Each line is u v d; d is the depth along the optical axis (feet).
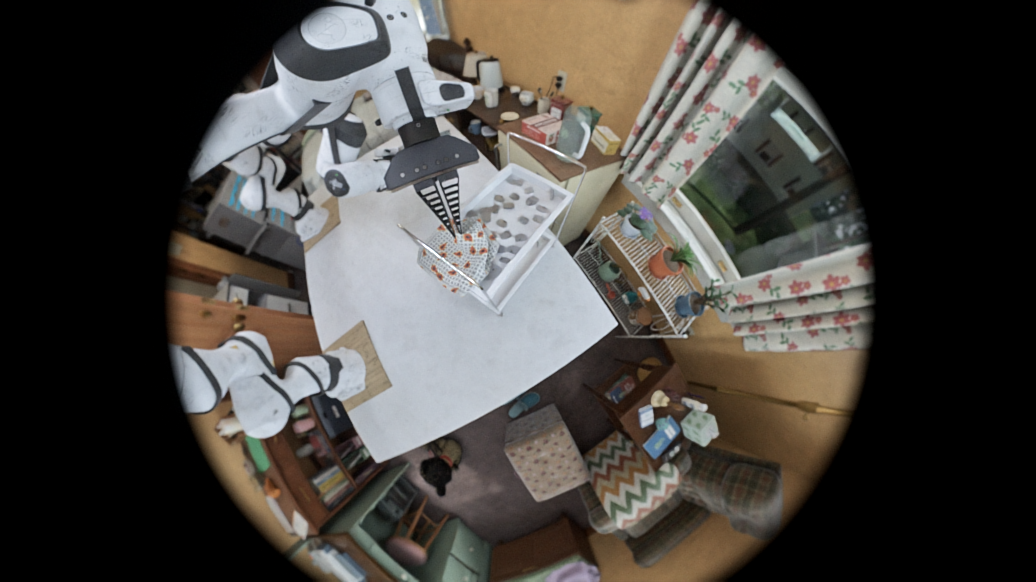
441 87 0.438
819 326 0.638
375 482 2.682
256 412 0.440
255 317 1.273
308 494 1.175
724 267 1.968
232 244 2.412
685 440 1.948
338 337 1.721
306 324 2.226
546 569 1.651
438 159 0.677
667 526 1.695
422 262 1.102
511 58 2.262
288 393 0.716
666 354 4.055
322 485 1.546
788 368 1.184
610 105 1.853
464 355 1.760
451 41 2.580
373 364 1.652
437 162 0.684
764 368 1.593
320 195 2.209
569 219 3.186
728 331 2.155
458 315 1.843
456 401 1.655
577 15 0.950
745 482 0.912
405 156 0.612
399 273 1.919
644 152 1.878
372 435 1.494
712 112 0.825
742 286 1.538
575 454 2.516
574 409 3.856
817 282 0.620
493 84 2.524
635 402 2.163
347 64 0.201
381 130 3.437
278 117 0.232
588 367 4.081
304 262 3.717
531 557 2.043
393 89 0.369
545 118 1.937
